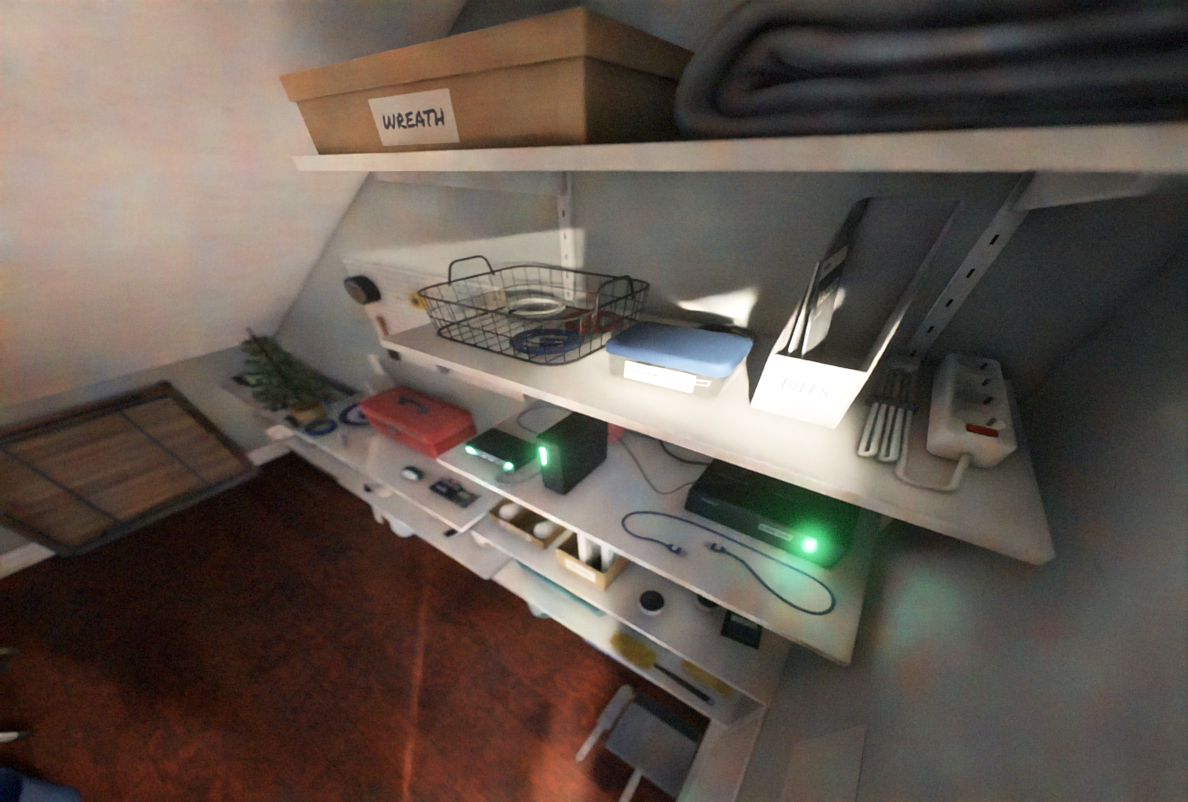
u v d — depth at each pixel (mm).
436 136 385
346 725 1371
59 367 1500
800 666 887
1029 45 213
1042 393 526
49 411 1793
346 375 2094
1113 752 234
